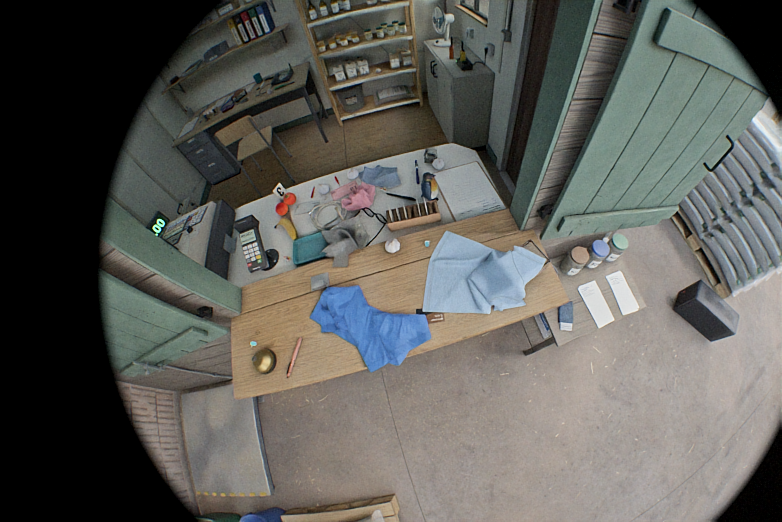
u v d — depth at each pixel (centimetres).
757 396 140.0
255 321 77.5
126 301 38.6
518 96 164.7
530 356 165.7
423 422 148.5
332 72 235.8
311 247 94.1
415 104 284.1
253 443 129.4
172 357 66.5
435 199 102.8
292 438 140.3
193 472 112.7
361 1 178.8
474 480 133.7
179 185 183.9
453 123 207.5
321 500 124.3
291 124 269.1
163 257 48.0
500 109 189.8
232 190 232.2
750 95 35.1
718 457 124.6
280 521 105.3
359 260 87.3
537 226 93.5
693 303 154.8
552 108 51.5
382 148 249.2
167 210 166.0
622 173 61.8
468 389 157.2
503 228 92.8
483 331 77.7
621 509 119.5
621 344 167.5
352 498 126.6
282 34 176.7
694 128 47.3
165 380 113.3
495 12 137.2
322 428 144.5
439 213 94.6
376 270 85.7
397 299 81.5
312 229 98.0
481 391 156.6
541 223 92.3
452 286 83.2
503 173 233.1
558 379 159.0
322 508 120.4
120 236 33.7
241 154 190.5
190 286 56.8
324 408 150.0
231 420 134.2
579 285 118.1
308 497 124.3
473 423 148.4
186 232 78.3
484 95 190.2
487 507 126.3
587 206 75.1
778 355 152.6
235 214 101.8
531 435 144.7
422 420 149.0
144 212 137.0
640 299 114.9
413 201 103.3
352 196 103.4
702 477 120.2
